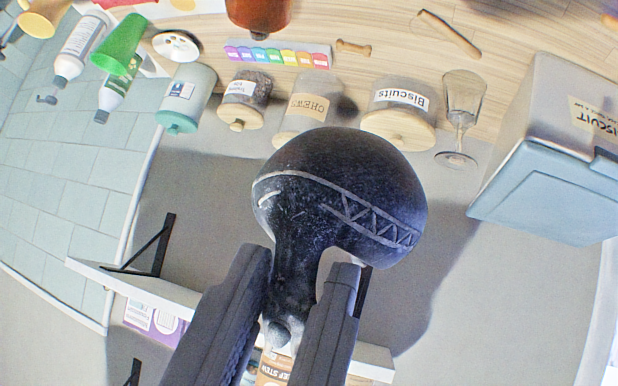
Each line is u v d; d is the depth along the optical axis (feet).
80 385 2.421
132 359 2.364
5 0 2.193
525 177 1.147
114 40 1.475
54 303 2.516
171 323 2.124
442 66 1.560
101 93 2.027
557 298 1.940
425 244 2.149
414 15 1.257
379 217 0.424
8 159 3.005
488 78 1.504
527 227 1.658
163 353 2.328
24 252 2.706
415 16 1.262
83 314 2.466
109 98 2.067
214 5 1.451
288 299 0.454
